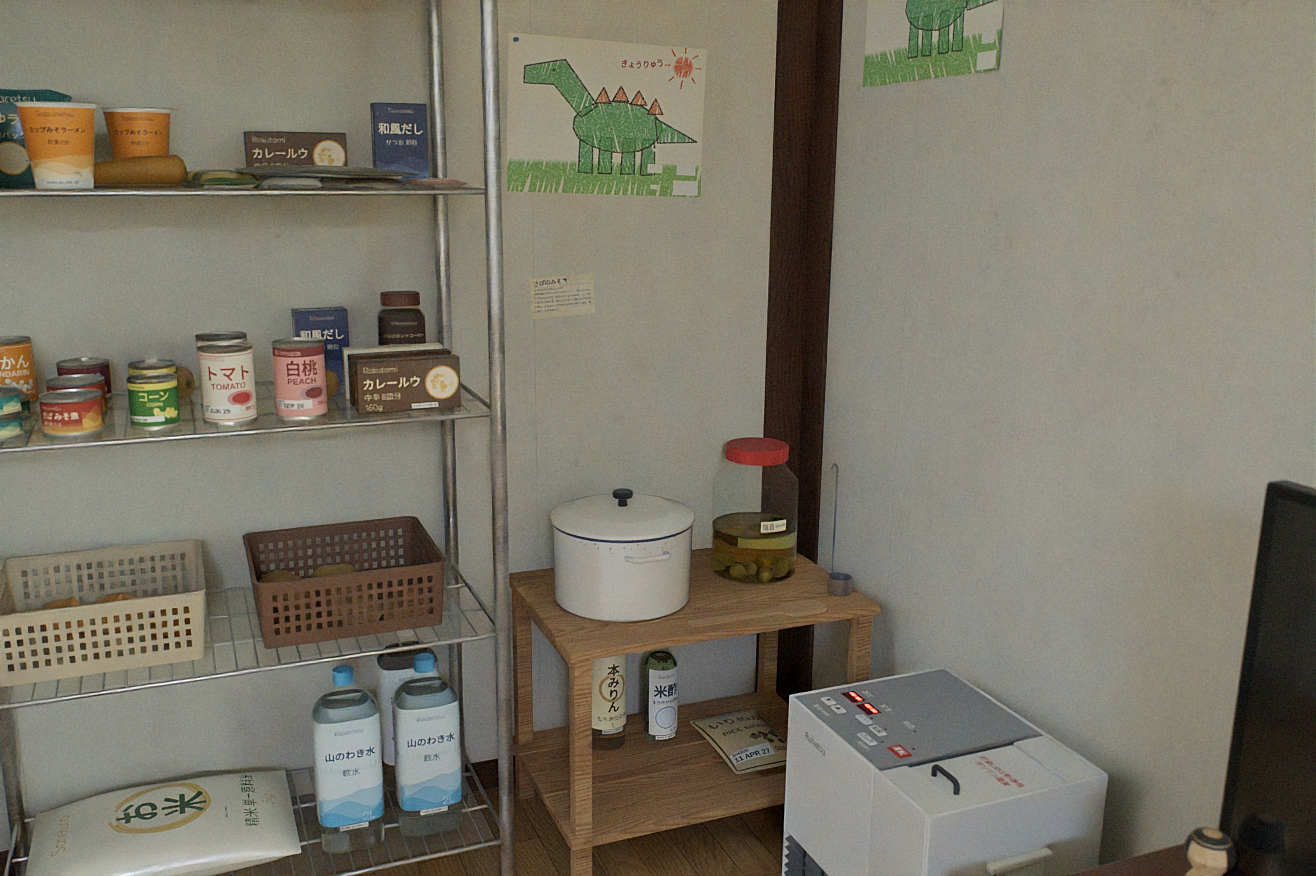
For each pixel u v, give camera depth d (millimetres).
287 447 2062
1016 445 1828
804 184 2320
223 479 2032
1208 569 1502
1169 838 1601
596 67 2116
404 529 2094
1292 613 1128
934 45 1934
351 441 2102
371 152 2004
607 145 2156
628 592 1995
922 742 1680
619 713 2252
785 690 2581
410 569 1847
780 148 2283
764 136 2274
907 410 2093
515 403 2203
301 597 1792
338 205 2003
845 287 2251
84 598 1911
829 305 2311
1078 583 1725
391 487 2149
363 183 1686
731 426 2390
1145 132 1539
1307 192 1329
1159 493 1567
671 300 2277
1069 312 1696
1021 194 1770
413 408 1777
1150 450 1576
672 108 2189
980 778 1590
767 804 2106
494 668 2310
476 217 2097
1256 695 1175
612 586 1992
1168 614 1570
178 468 2000
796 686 2551
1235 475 1452
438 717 1917
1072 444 1713
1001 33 1782
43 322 1872
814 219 2319
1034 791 1552
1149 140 1534
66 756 2037
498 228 1715
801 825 1817
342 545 2057
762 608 2083
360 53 1962
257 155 1853
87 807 1927
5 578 1844
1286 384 1374
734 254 2306
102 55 1820
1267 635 1157
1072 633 1745
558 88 2098
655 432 2328
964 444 1949
